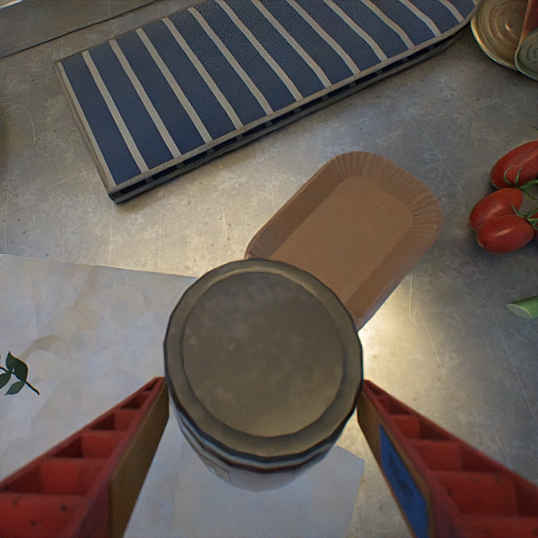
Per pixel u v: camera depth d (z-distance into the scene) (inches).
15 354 12.94
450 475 3.66
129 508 4.21
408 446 4.14
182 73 16.27
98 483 3.66
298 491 10.60
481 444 10.74
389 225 13.75
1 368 12.78
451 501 3.30
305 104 16.02
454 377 11.51
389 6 16.89
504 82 16.06
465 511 3.60
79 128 15.82
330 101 16.05
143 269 13.94
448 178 14.38
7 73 19.12
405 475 3.95
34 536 3.43
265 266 6.40
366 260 13.29
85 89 16.44
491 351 11.72
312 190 14.20
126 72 16.63
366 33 16.26
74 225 15.00
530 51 14.92
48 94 18.22
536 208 13.14
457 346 11.87
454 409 11.16
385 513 10.27
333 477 10.66
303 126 16.04
